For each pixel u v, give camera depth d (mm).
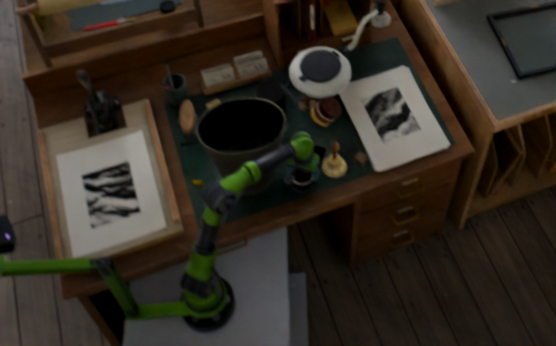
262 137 2414
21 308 2849
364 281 3007
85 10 2838
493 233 3180
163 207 2321
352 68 2761
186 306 2235
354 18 2752
